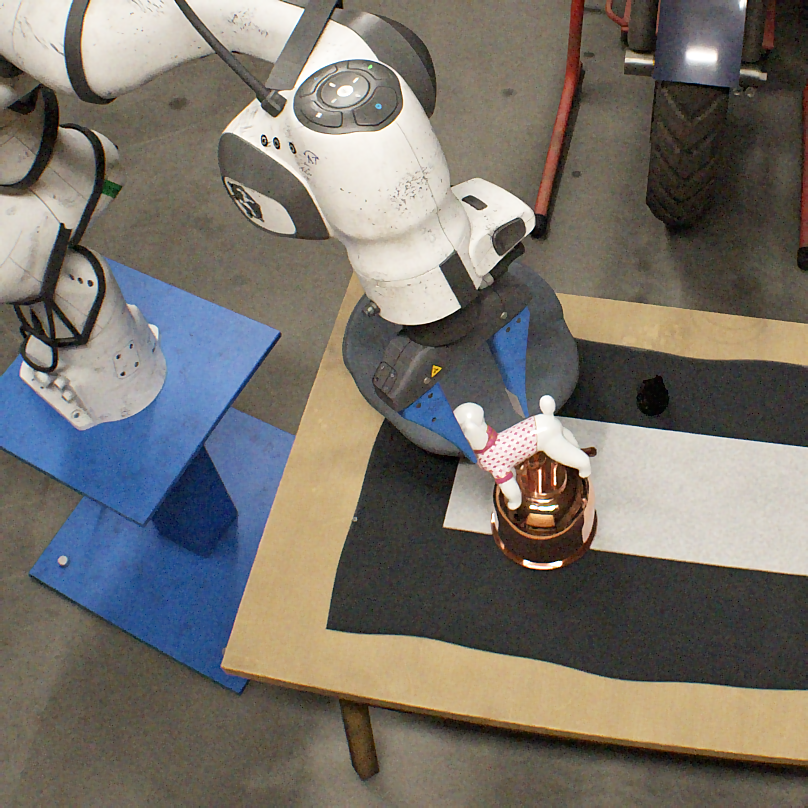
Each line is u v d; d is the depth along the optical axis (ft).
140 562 5.710
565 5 9.015
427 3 9.003
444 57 8.550
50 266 3.882
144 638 5.427
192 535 5.534
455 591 3.815
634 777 5.117
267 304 6.945
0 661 5.310
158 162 7.755
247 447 6.217
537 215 7.339
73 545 5.748
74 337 4.188
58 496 5.985
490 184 2.721
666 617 3.775
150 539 5.804
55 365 4.313
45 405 4.678
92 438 4.581
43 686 5.244
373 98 2.212
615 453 4.190
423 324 2.604
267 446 6.227
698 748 3.477
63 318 4.041
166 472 4.493
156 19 2.655
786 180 7.769
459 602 3.788
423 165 2.293
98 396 4.529
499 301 2.774
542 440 3.095
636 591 3.837
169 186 7.601
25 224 3.762
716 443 4.228
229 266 7.139
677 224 6.694
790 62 8.618
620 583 3.856
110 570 5.667
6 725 5.084
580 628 3.740
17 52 2.638
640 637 3.723
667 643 3.710
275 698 5.305
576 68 8.087
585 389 4.388
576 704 3.565
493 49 8.623
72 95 2.704
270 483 6.072
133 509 4.370
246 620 3.710
